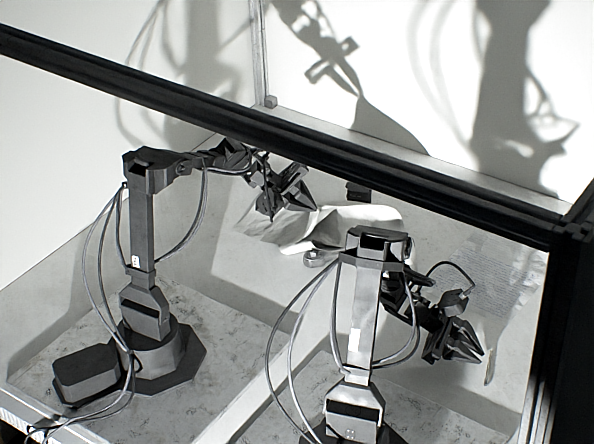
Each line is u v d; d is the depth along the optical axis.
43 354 1.964
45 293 2.131
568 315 0.959
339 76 2.552
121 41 2.200
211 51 2.496
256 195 2.399
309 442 1.754
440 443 1.755
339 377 1.891
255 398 1.870
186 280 2.152
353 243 1.588
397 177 0.993
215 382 1.889
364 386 1.617
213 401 1.851
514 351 1.950
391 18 2.356
